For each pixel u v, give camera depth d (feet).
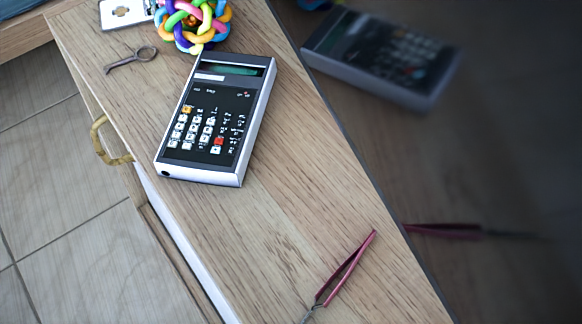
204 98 2.379
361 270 1.990
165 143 2.255
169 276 4.207
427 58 1.291
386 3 1.395
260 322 1.911
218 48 2.659
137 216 4.516
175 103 2.486
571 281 1.053
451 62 1.197
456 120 1.260
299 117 2.394
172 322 4.008
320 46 2.011
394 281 1.959
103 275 4.248
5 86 5.427
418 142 1.493
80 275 4.261
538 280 1.161
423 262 1.767
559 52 0.880
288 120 2.389
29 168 4.857
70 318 4.076
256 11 2.786
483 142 1.183
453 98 1.240
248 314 1.929
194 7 2.465
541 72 0.935
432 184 1.498
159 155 2.224
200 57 2.511
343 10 1.684
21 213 4.607
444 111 1.299
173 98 2.503
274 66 2.493
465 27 1.103
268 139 2.340
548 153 0.990
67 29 2.807
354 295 1.941
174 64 2.620
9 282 4.269
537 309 1.203
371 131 1.807
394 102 1.554
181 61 2.628
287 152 2.297
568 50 0.860
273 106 2.438
